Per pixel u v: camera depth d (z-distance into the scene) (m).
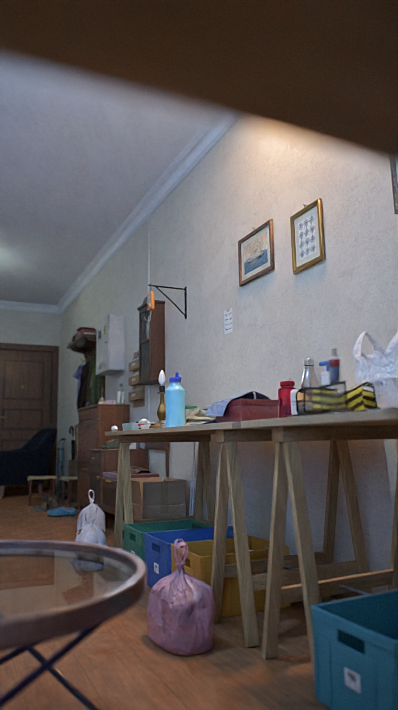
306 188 2.702
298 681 1.516
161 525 3.034
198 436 3.372
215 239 3.623
